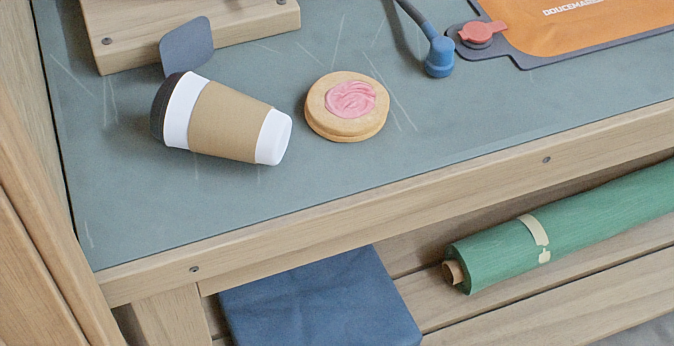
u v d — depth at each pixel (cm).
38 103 60.8
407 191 63.1
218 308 131.9
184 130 60.5
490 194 75.1
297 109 68.2
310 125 66.5
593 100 69.9
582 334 130.6
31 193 38.1
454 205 74.0
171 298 67.4
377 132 66.7
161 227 59.7
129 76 70.2
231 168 63.7
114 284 57.3
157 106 60.3
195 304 69.7
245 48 73.1
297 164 64.1
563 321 132.1
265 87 69.8
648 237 143.8
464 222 144.8
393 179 63.4
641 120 69.0
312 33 74.7
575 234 134.1
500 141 66.4
